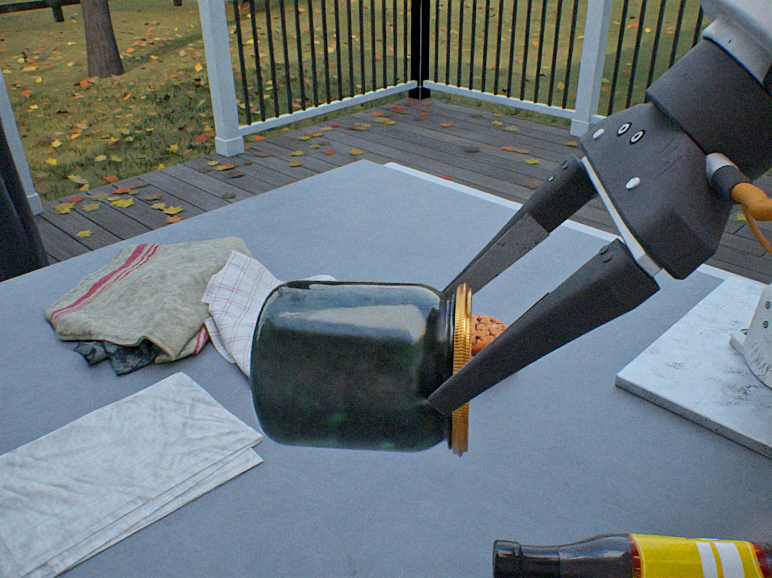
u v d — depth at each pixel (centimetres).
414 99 511.2
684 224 24.4
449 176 372.6
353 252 105.1
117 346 81.5
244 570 55.8
